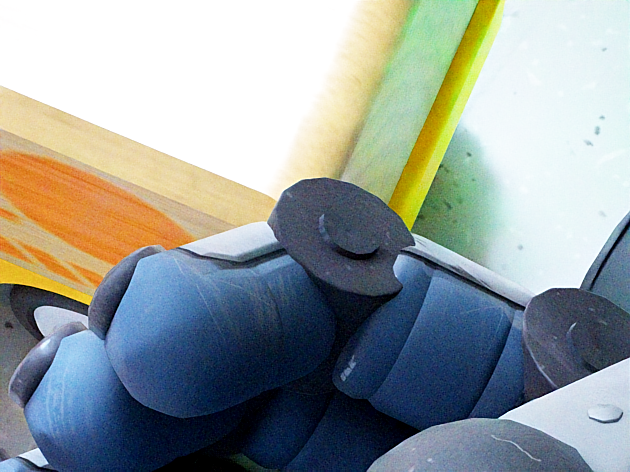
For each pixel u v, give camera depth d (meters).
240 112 0.152
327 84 0.153
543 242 0.229
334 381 0.127
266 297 0.116
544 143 0.233
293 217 0.121
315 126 0.152
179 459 0.139
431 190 0.231
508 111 0.234
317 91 0.152
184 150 0.150
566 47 0.238
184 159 0.150
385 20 0.156
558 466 0.092
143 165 0.151
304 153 0.151
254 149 0.150
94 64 0.153
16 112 0.152
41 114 0.152
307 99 0.152
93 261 0.176
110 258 0.173
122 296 0.115
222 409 0.118
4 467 0.130
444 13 0.177
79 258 0.177
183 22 0.154
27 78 0.152
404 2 0.158
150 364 0.113
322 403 0.134
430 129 0.197
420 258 0.124
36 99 0.151
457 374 0.123
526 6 0.240
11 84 0.152
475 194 0.231
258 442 0.135
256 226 0.121
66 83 0.152
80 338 0.124
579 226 0.229
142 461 0.125
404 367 0.123
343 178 0.156
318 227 0.122
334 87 0.153
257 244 0.119
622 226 0.221
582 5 0.240
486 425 0.095
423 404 0.124
